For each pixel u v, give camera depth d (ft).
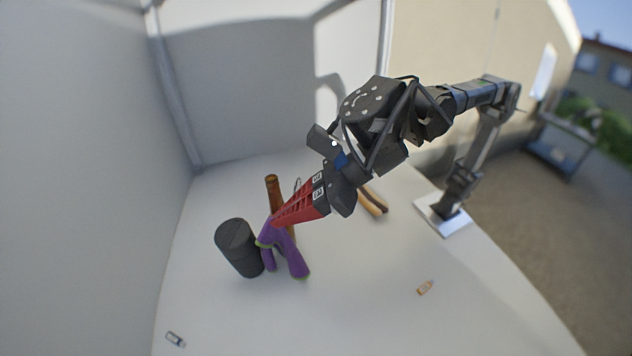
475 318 0.811
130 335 0.633
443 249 1.335
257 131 2.608
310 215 0.802
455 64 3.588
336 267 1.328
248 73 2.092
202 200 2.009
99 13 0.645
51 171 0.452
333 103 2.672
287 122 2.659
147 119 1.421
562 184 4.953
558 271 2.268
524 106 5.764
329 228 1.651
